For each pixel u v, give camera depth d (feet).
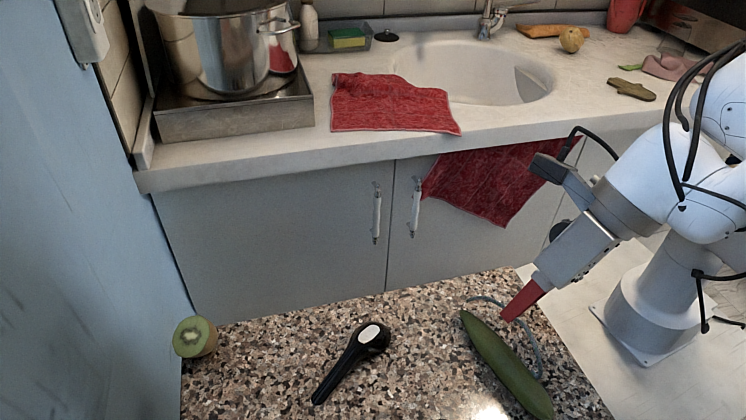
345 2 4.054
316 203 3.086
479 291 2.110
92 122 1.907
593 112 3.157
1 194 1.142
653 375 2.094
